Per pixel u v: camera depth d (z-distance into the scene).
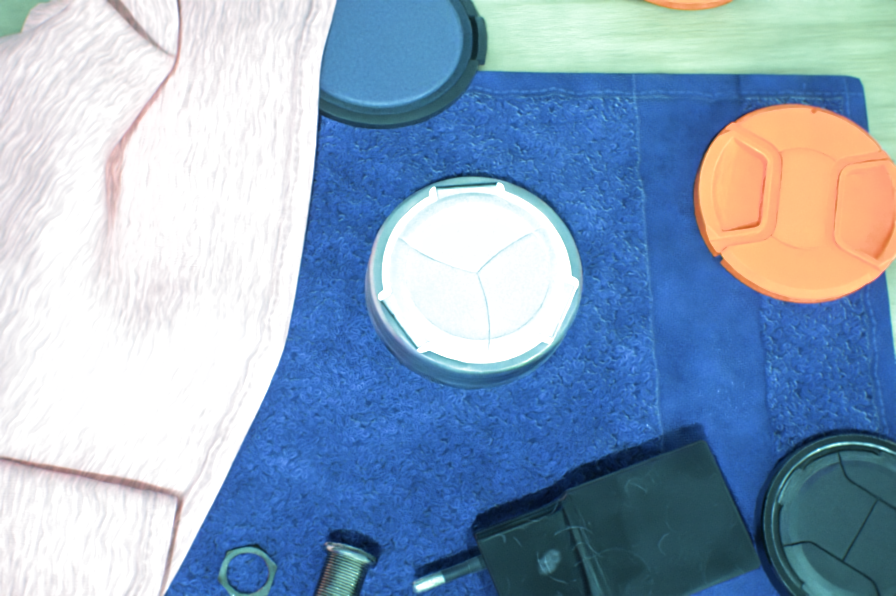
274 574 0.441
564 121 0.491
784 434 0.469
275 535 0.447
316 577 0.444
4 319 0.434
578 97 0.494
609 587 0.428
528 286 0.455
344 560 0.432
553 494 0.458
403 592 0.445
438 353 0.448
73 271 0.435
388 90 0.477
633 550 0.431
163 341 0.446
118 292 0.449
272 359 0.459
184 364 0.450
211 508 0.447
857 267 0.478
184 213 0.468
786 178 0.485
